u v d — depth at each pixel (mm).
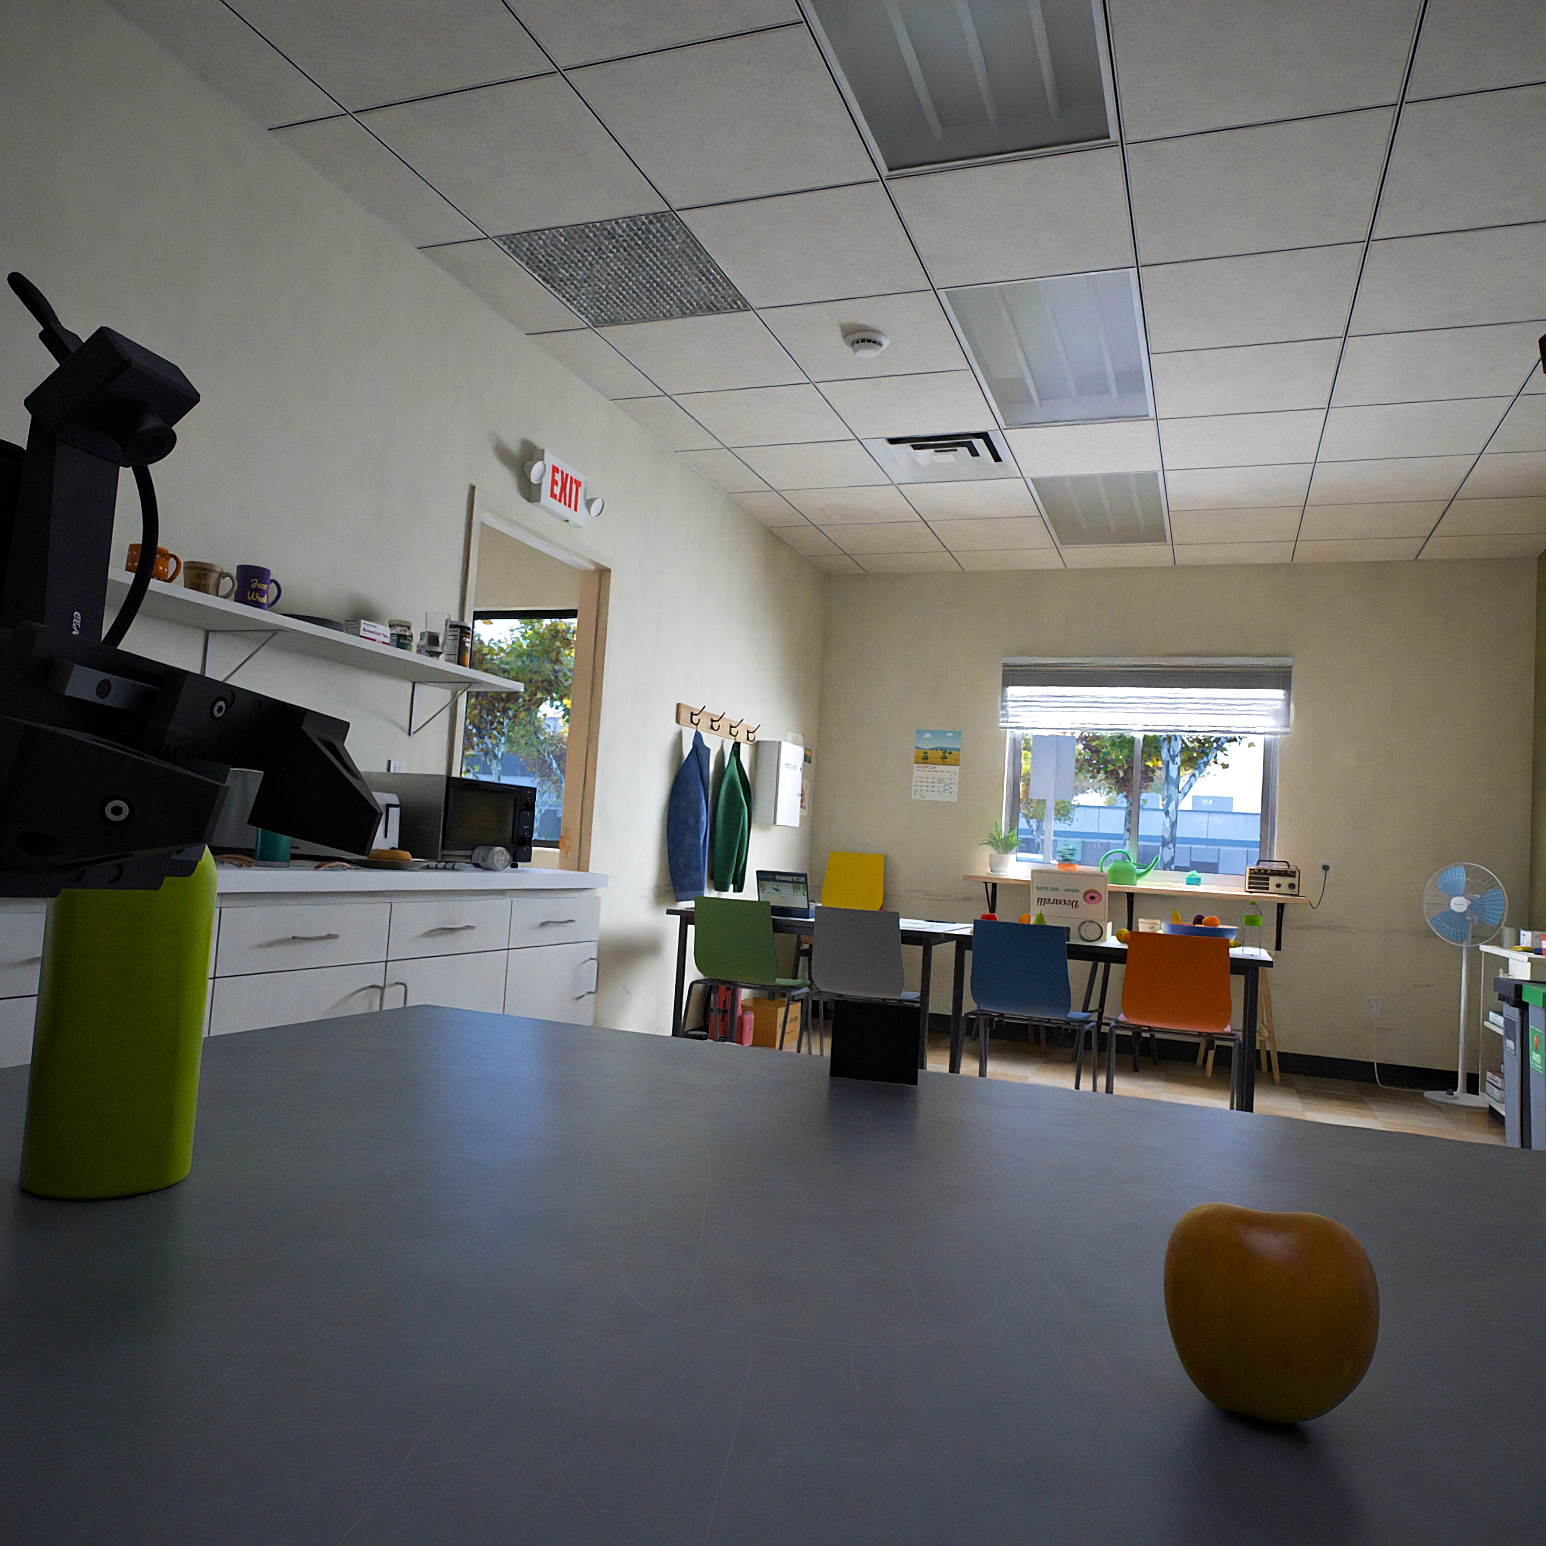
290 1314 428
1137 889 6309
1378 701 6298
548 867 6170
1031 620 6986
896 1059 943
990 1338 447
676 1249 523
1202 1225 402
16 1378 367
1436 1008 6087
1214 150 2864
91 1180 536
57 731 298
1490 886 6046
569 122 2919
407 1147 662
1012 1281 510
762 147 2971
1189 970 4224
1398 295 3502
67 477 365
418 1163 631
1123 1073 5956
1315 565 6462
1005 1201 631
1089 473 5242
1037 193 3095
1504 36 2422
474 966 3004
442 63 2725
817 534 6533
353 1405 364
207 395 2909
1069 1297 495
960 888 7006
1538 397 4149
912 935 4617
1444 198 2999
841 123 2853
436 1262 489
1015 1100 906
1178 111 2727
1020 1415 386
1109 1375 421
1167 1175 708
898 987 4632
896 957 4600
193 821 311
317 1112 728
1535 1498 354
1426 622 6247
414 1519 306
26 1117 547
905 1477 343
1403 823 6209
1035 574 7000
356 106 2910
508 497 4139
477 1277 475
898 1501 329
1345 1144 826
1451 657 6193
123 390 360
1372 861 6246
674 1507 319
